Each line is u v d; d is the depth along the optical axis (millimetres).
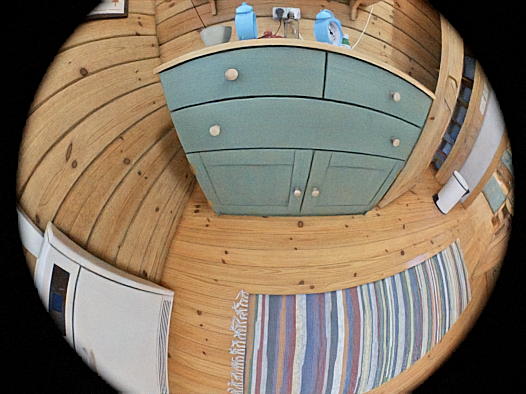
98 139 254
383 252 618
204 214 883
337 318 427
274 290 569
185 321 429
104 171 308
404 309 330
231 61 263
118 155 374
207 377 207
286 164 523
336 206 708
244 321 463
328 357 285
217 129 395
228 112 380
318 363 270
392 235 679
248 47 240
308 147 461
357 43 356
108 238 309
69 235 123
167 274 595
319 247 706
